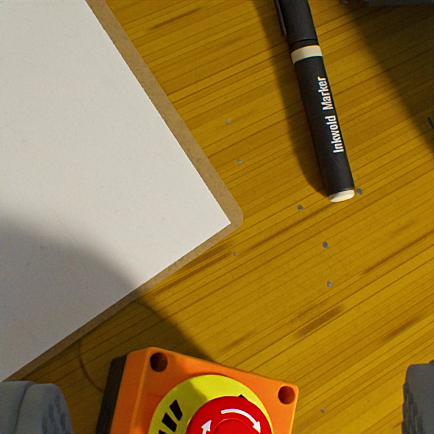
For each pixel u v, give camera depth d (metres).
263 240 0.553
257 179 0.559
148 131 0.537
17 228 0.501
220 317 0.535
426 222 0.594
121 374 0.480
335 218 0.572
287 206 0.562
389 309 0.573
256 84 0.570
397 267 0.581
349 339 0.560
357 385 0.557
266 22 0.581
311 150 0.575
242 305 0.541
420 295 0.583
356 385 0.556
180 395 0.451
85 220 0.515
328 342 0.555
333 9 0.599
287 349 0.546
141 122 0.537
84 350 0.505
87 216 0.516
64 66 0.527
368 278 0.572
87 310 0.506
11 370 0.487
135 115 0.536
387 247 0.581
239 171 0.556
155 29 0.554
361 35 0.603
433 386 0.145
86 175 0.520
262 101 0.570
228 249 0.544
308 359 0.549
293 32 0.570
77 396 0.499
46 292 0.501
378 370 0.563
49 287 0.502
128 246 0.521
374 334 0.567
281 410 0.469
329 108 0.564
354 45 0.600
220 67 0.564
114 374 0.494
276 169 0.564
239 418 0.433
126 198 0.525
